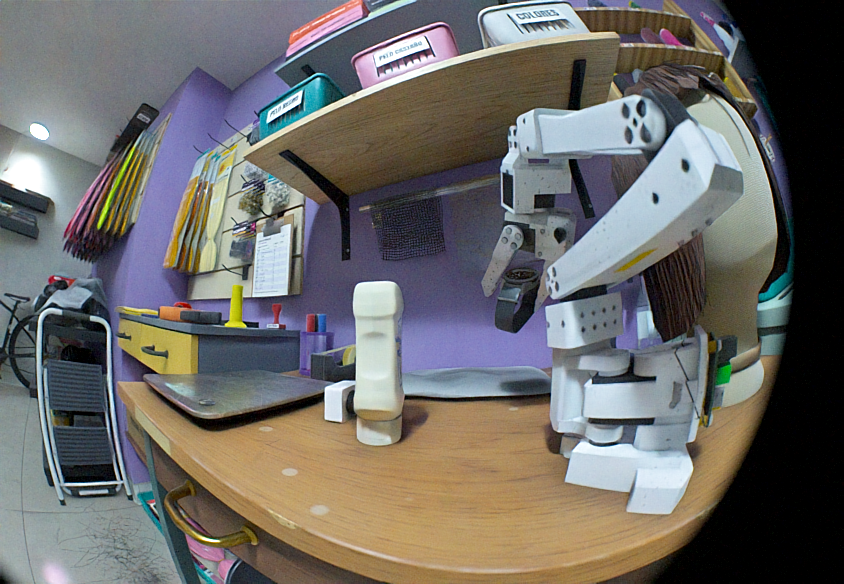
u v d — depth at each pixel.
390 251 0.569
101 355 1.081
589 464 0.062
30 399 0.942
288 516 0.091
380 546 0.067
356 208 0.716
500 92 0.342
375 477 0.135
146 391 0.271
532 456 0.114
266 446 0.182
